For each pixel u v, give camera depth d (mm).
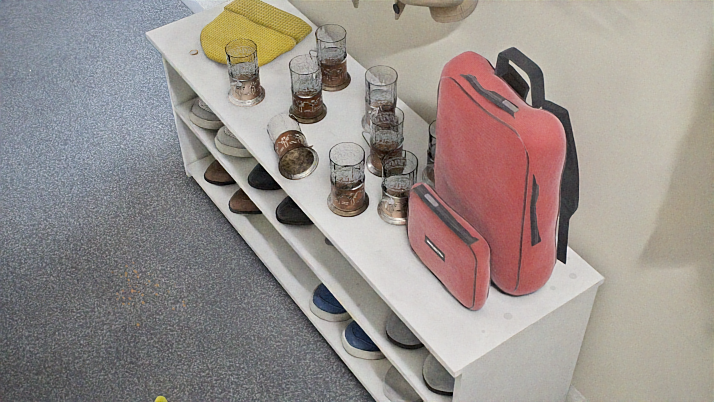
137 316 2120
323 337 2073
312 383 1988
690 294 1438
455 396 1553
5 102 2667
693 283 1421
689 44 1222
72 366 2026
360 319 1799
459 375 1502
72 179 2440
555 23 1432
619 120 1403
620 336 1648
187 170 2420
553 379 1765
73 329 2096
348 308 1818
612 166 1464
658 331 1548
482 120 1363
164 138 2550
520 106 1329
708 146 1272
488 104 1359
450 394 1668
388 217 1677
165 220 2331
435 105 1848
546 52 1481
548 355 1671
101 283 2190
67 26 2929
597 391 1795
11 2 3028
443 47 1731
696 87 1244
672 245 1424
